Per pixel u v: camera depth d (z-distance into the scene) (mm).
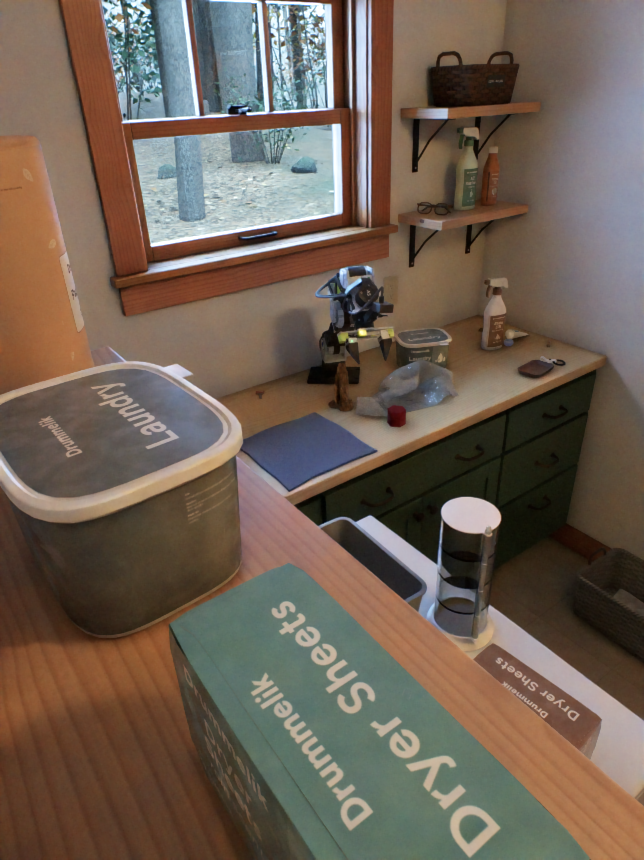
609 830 282
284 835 209
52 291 566
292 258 1989
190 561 396
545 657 991
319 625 267
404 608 406
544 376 2093
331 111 1967
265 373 2124
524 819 194
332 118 1979
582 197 2122
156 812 296
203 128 1749
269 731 224
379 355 2310
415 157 2140
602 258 2133
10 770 318
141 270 1708
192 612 278
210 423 405
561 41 2011
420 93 2056
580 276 2223
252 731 224
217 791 297
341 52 1953
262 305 2010
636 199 1975
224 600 283
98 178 1552
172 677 365
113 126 1526
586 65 1970
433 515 1981
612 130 1968
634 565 2330
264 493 528
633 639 2125
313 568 443
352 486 1687
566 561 2593
